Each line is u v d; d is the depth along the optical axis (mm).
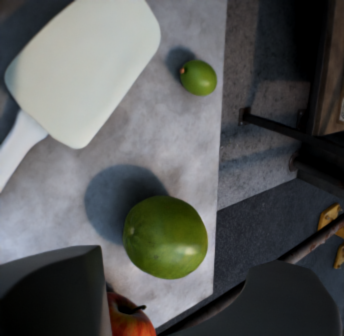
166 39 180
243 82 976
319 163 1342
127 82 159
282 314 58
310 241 827
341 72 794
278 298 66
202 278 315
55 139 159
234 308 60
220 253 1288
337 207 1963
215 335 50
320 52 735
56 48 126
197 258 206
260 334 51
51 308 79
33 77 123
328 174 1259
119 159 195
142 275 253
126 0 138
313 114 820
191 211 207
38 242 175
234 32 859
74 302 90
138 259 191
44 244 179
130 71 158
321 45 724
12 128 132
